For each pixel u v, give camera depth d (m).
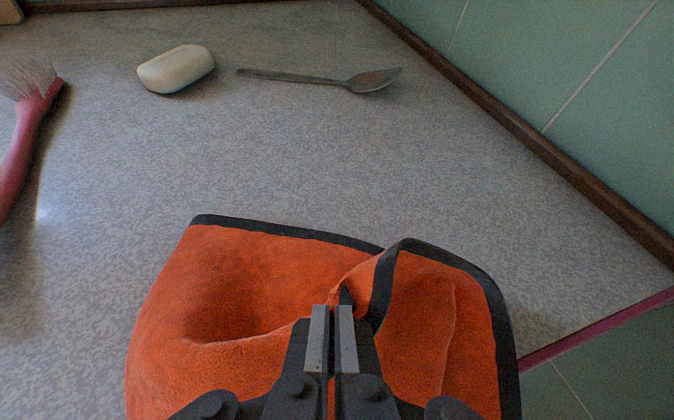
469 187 0.210
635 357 0.210
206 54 0.275
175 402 0.100
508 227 0.188
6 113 0.237
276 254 0.160
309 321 0.101
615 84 0.185
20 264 0.154
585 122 0.206
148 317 0.122
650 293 0.163
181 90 0.273
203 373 0.101
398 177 0.212
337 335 0.087
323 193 0.198
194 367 0.101
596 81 0.194
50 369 0.125
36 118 0.220
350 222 0.184
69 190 0.189
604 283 0.165
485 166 0.225
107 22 0.365
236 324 0.133
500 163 0.229
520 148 0.242
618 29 0.177
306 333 0.094
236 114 0.252
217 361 0.103
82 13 0.379
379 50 0.354
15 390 0.120
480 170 0.222
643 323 0.201
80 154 0.210
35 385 0.121
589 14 0.189
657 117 0.170
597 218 0.197
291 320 0.139
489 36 0.263
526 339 0.143
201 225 0.164
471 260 0.171
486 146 0.242
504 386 0.122
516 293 0.159
